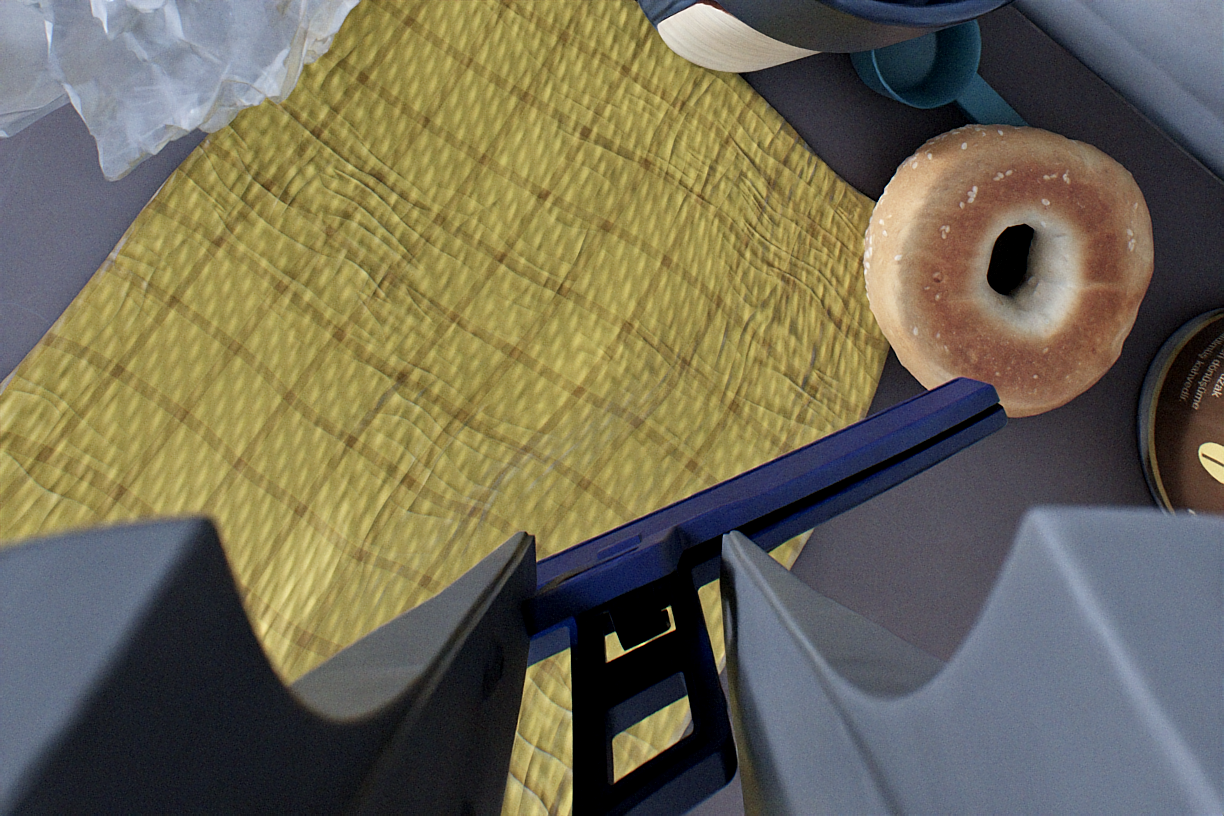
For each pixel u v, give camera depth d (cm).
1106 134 29.7
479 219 25.4
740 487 15.5
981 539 26.8
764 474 15.7
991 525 26.9
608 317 25.5
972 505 26.9
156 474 22.9
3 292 23.0
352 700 7.0
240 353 23.6
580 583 11.4
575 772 11.5
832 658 7.9
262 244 24.0
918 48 28.6
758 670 10.2
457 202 25.3
